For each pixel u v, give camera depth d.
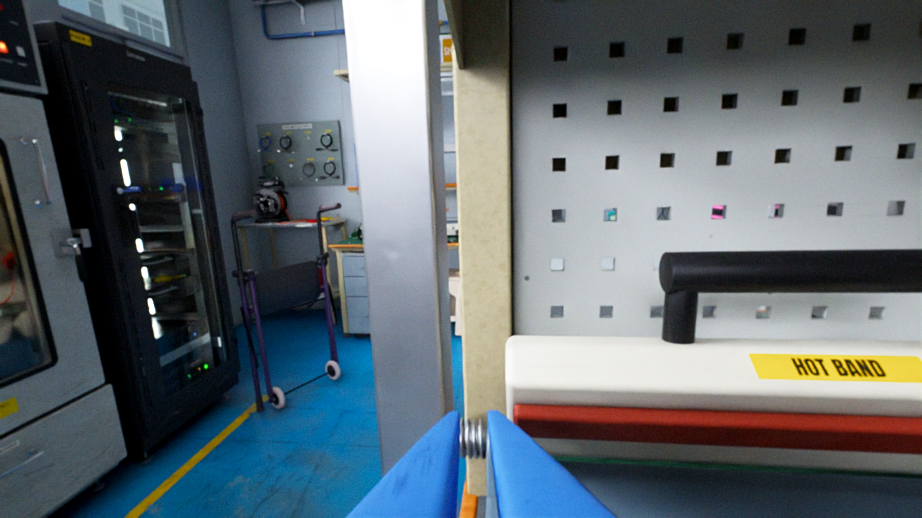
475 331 0.321
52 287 1.359
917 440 0.202
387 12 0.295
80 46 1.455
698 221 0.309
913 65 0.273
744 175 0.299
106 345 1.616
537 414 0.221
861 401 0.197
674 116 0.297
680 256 0.215
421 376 0.350
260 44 3.418
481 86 0.284
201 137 2.005
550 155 0.312
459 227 0.307
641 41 0.289
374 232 0.329
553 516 0.086
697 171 0.302
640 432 0.221
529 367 0.219
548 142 0.311
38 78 1.322
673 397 0.209
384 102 0.308
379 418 0.364
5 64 1.236
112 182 1.536
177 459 1.771
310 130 3.496
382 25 0.297
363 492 1.544
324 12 3.305
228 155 3.366
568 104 0.304
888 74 0.276
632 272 0.323
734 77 0.287
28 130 1.295
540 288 0.334
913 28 0.269
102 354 1.627
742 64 0.285
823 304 0.310
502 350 0.322
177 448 1.846
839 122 0.285
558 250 0.326
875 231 0.296
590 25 0.291
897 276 0.199
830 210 0.530
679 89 0.293
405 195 0.320
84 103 1.437
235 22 3.406
